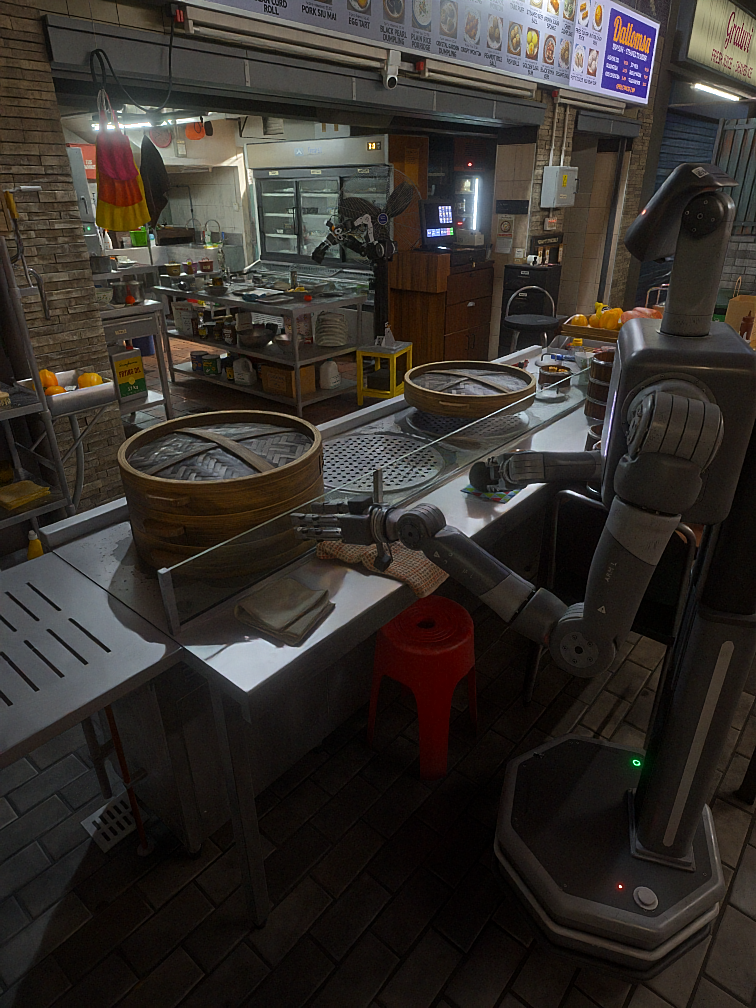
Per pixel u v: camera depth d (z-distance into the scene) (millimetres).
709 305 940
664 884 1333
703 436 790
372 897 1569
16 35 2193
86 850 1683
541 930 1404
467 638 1763
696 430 791
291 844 1697
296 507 1322
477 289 5391
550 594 971
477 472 1651
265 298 4648
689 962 1433
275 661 1093
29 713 989
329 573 1341
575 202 6794
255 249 8242
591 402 2193
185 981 1405
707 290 931
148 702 1400
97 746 1625
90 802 1819
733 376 864
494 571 983
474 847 1685
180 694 1403
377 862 1650
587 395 2216
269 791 1846
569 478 1395
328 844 1696
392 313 5470
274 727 1696
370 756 1957
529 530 2664
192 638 1151
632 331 1024
